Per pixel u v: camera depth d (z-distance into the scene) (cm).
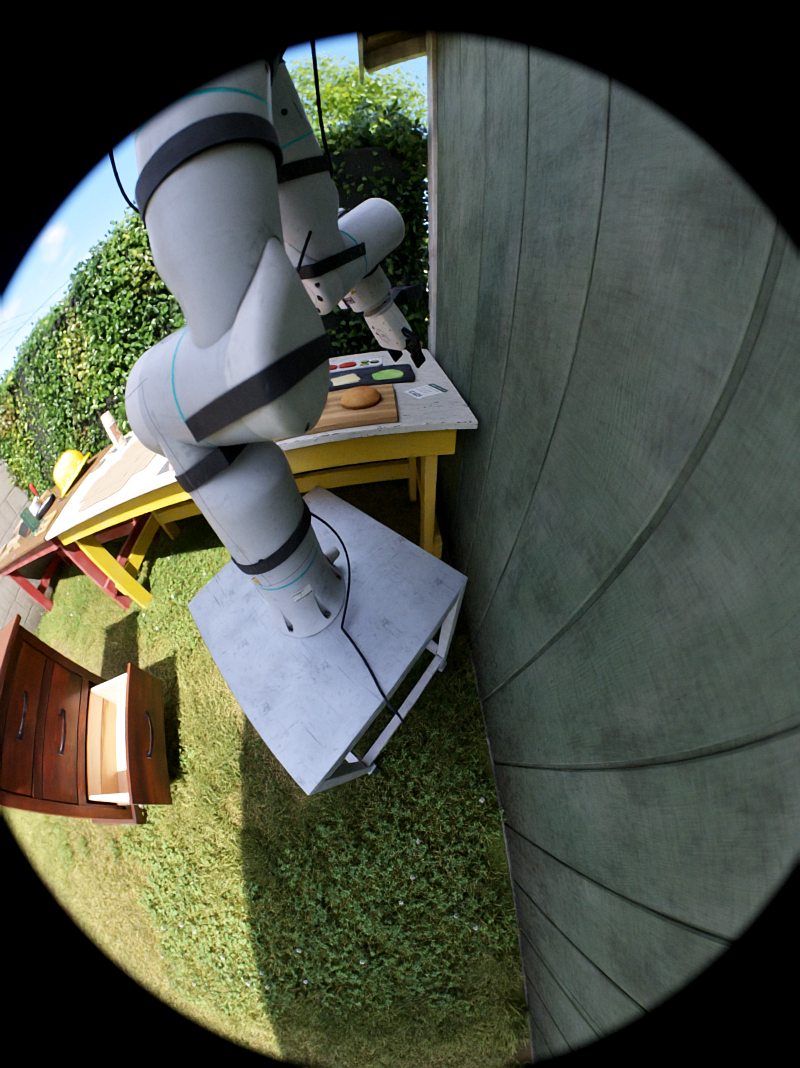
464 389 70.5
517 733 54.4
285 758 30.5
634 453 19.9
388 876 50.6
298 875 48.4
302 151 8.6
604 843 19.8
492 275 37.8
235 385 13.2
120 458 68.5
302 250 19.4
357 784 69.5
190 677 88.5
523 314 32.7
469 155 23.9
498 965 27.3
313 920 38.1
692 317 8.8
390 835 60.1
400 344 49.1
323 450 60.4
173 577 115.6
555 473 34.9
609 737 24.2
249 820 59.2
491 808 65.9
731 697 9.4
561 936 19.1
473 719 80.3
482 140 17.7
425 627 43.2
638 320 14.2
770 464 6.4
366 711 35.3
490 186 24.6
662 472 16.8
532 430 39.2
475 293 47.8
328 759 31.0
